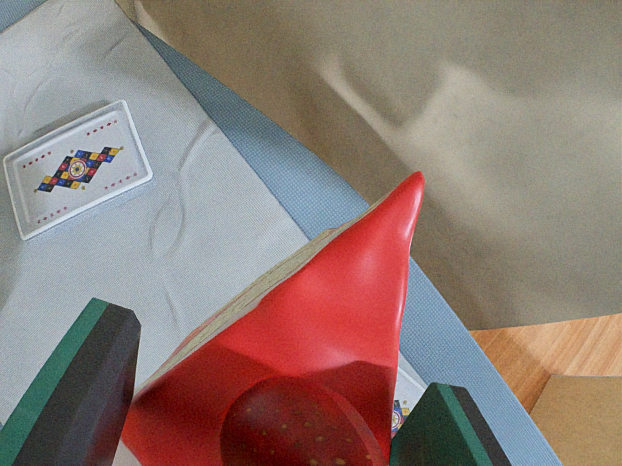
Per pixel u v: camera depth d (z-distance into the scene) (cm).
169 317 26.6
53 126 27.7
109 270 26.5
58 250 26.0
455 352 30.2
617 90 17.9
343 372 7.9
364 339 8.3
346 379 7.9
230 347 7.4
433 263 46.7
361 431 5.1
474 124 29.3
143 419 7.0
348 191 31.3
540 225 29.6
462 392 7.3
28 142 27.0
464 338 30.5
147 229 27.6
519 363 125.5
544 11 18.8
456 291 46.1
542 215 28.8
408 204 8.9
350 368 8.0
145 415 7.0
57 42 29.1
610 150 20.6
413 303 30.3
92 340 5.4
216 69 61.1
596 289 27.8
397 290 8.7
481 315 44.7
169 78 30.3
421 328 30.1
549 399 118.8
